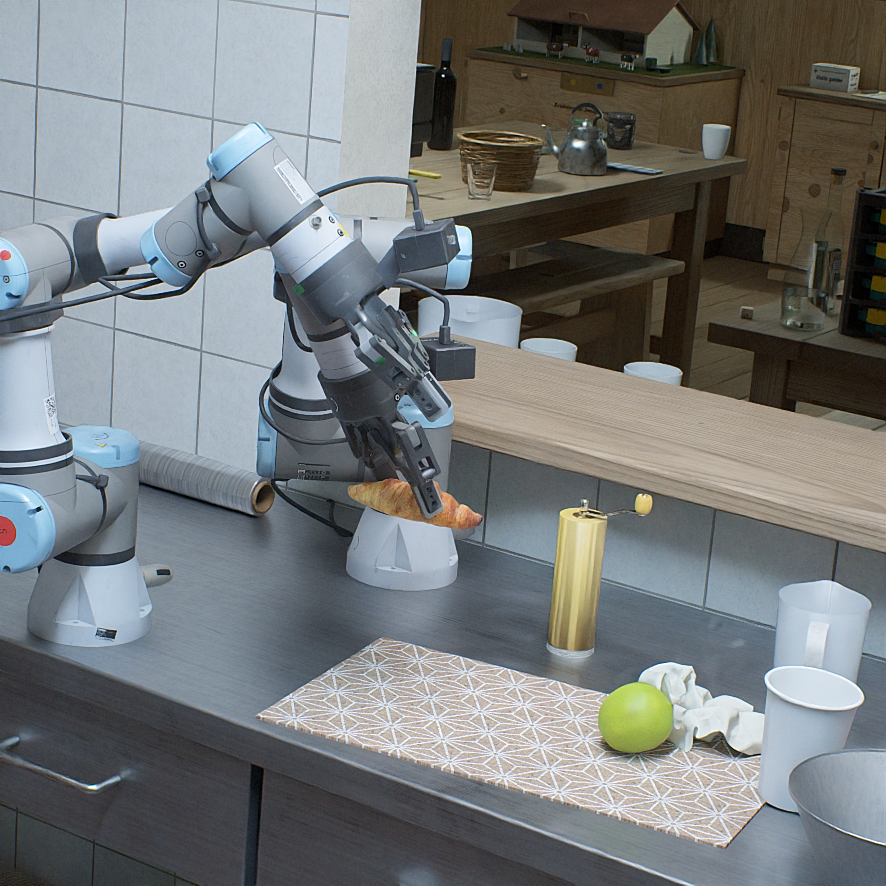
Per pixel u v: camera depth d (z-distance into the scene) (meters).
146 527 2.674
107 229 2.187
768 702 2.035
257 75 2.767
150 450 2.815
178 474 2.779
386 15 2.737
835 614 2.346
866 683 2.369
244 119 2.792
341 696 2.215
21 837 3.274
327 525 2.652
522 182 6.090
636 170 6.558
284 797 2.154
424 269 1.989
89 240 2.183
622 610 2.525
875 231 4.640
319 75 2.715
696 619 2.516
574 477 2.619
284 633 2.376
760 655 2.423
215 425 2.914
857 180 8.681
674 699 2.153
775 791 2.044
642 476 2.451
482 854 2.032
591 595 2.359
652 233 8.874
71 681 2.261
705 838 1.972
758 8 9.140
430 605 2.492
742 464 2.480
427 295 6.052
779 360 4.732
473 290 6.250
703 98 8.982
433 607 2.487
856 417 5.229
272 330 2.831
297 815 2.149
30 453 2.148
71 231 2.197
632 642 2.431
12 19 2.977
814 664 2.228
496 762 2.092
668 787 2.069
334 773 2.089
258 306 2.836
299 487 2.855
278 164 1.994
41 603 2.308
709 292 8.697
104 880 3.193
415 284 2.174
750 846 1.971
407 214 5.630
